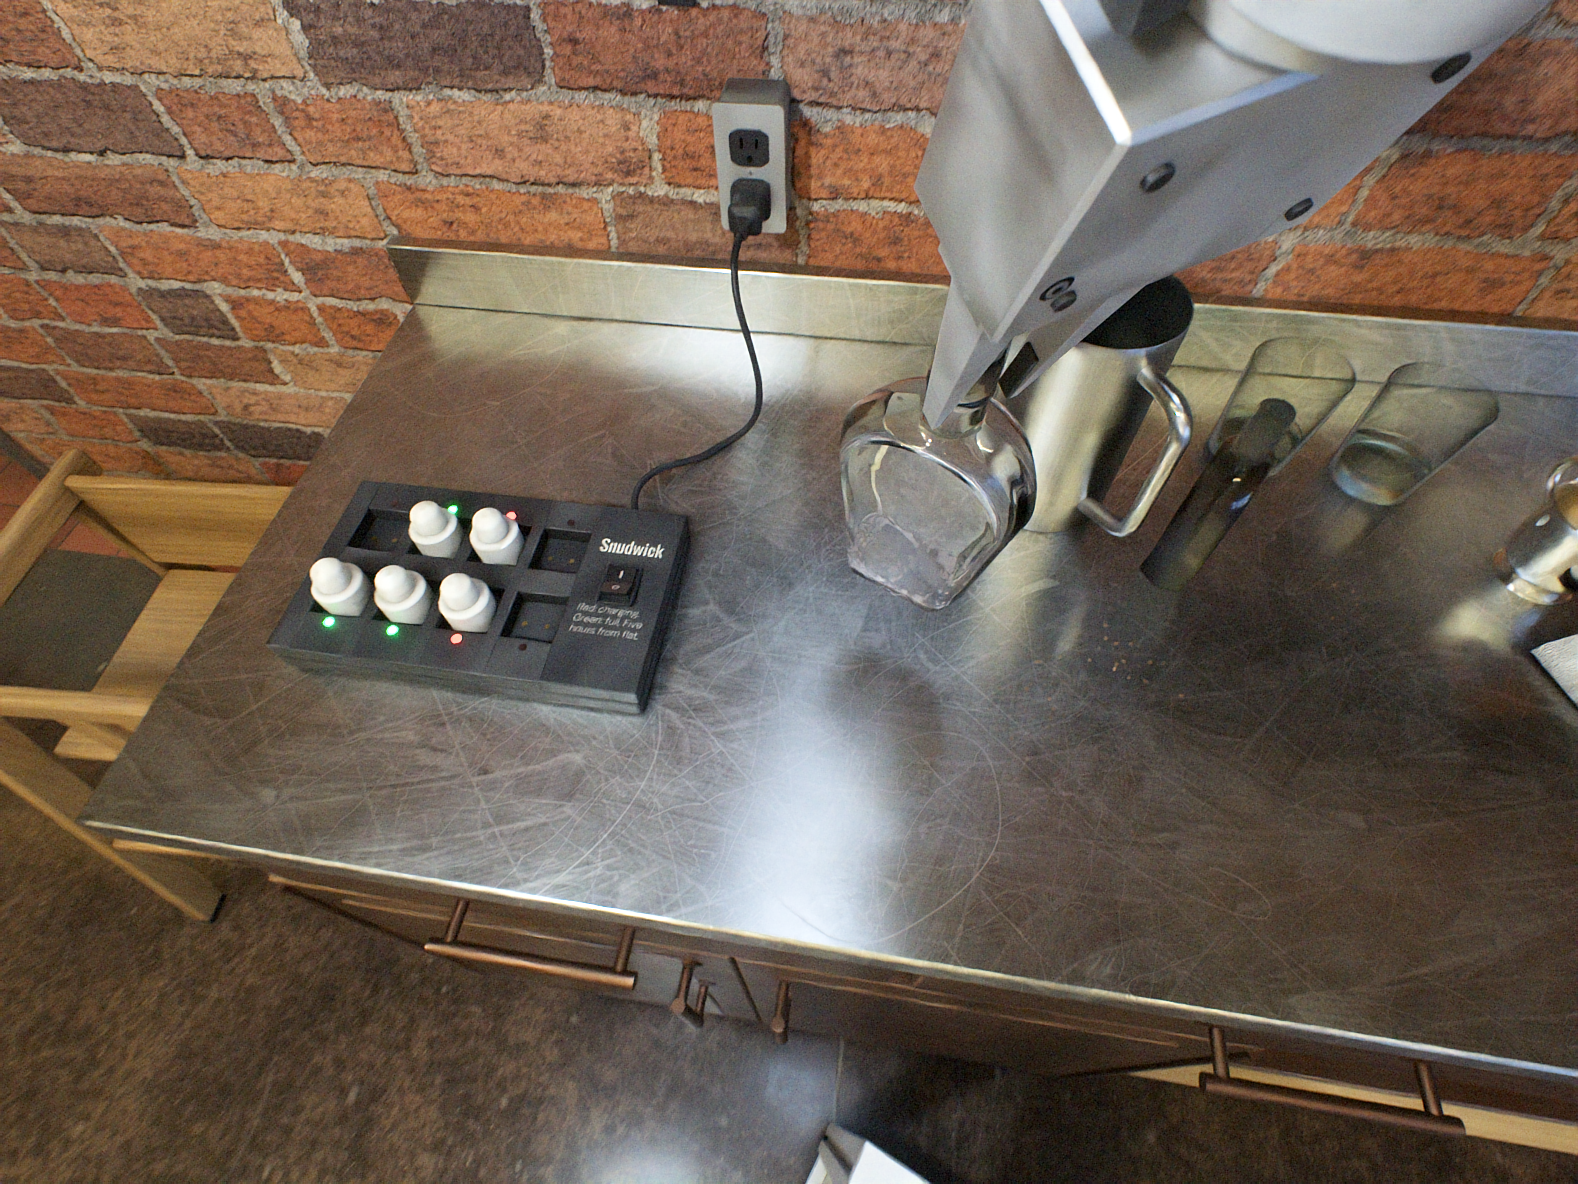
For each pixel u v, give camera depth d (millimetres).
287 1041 1290
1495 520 656
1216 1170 1162
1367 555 640
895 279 745
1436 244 656
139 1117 1237
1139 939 487
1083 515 649
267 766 566
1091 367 517
